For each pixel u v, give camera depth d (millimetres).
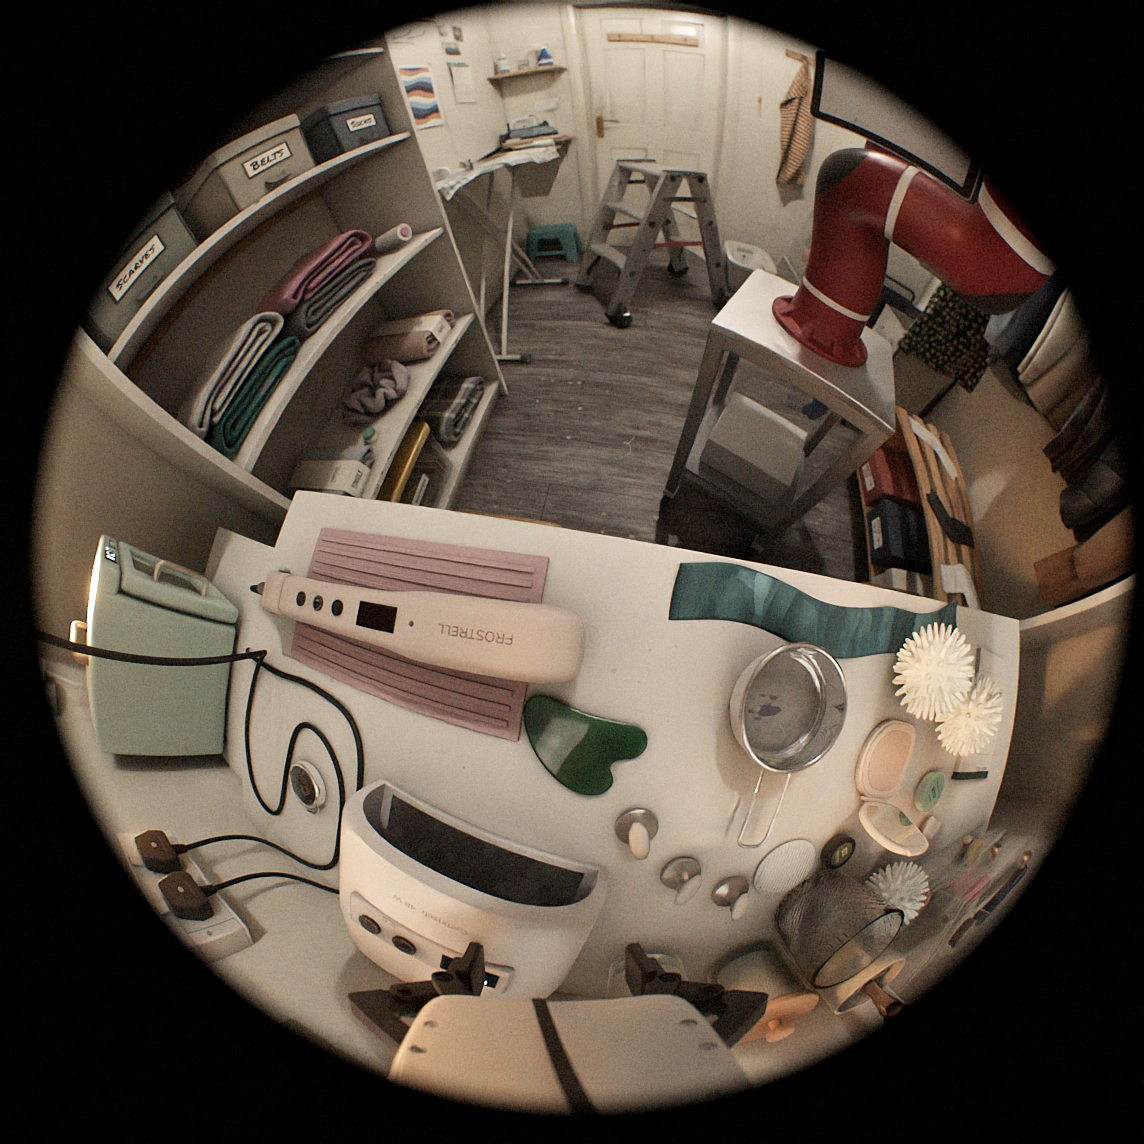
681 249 1294
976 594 466
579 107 643
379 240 497
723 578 230
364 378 723
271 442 607
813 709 195
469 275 1239
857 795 164
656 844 176
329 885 157
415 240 541
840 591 219
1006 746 121
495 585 240
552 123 768
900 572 688
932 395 738
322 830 181
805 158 596
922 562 686
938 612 198
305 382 659
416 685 219
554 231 1441
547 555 247
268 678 230
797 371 402
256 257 300
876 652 200
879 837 107
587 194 1272
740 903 129
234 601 317
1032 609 313
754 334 414
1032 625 175
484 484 1140
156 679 142
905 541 713
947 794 135
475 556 248
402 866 113
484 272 1092
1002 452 449
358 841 117
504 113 667
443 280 741
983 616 186
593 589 237
